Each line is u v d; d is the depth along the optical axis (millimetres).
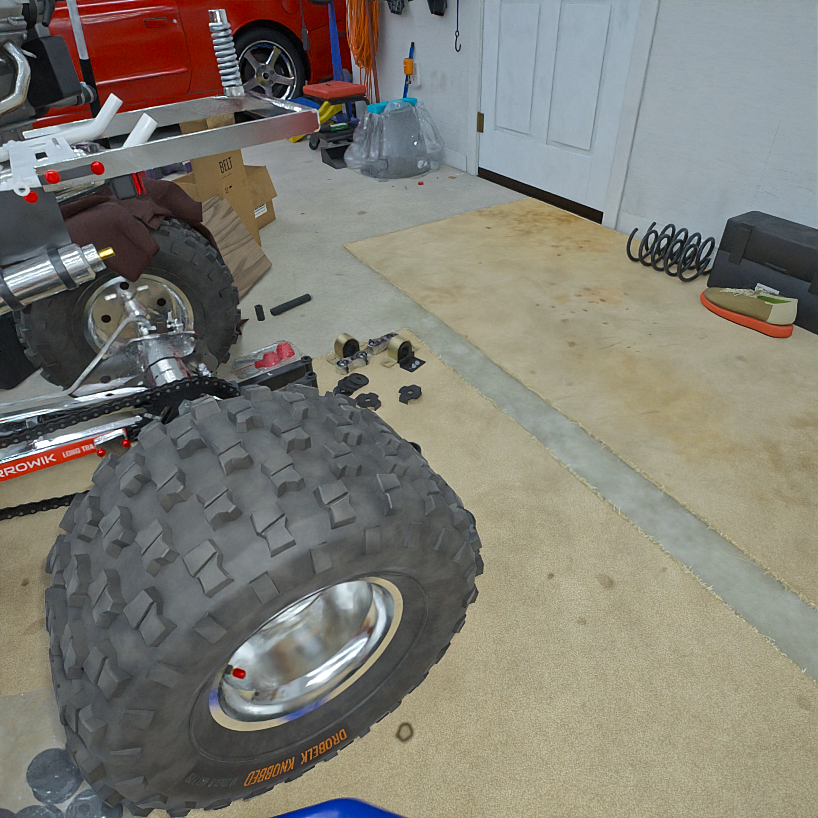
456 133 2939
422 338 1621
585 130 2191
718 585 936
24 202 607
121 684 430
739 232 1623
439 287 1868
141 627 427
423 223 2376
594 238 2151
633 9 1830
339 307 1798
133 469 530
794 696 779
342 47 4301
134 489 525
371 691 703
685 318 1637
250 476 510
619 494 1110
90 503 539
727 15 1580
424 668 723
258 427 572
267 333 1685
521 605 919
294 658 707
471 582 677
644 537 1018
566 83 2189
